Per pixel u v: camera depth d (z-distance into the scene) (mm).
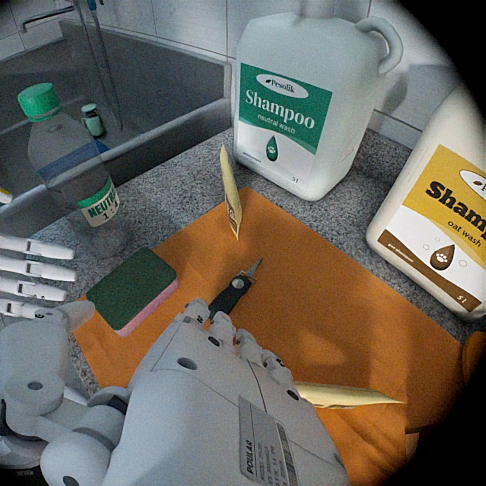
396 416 232
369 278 330
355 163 461
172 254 373
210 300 326
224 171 391
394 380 253
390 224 307
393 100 372
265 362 159
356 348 278
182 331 101
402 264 320
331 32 263
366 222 388
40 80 1324
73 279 246
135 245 388
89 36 1022
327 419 240
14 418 56
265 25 303
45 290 241
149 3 672
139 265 325
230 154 511
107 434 56
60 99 1454
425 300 305
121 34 834
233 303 303
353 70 263
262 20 310
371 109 345
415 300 307
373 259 348
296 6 280
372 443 220
